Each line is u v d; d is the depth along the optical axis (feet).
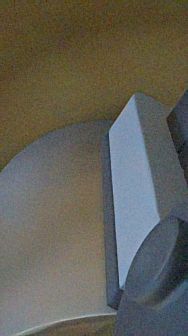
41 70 0.294
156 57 0.295
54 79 0.297
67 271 0.192
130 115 0.222
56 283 0.188
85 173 0.253
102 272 0.190
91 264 0.194
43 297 0.183
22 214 0.239
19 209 0.246
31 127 0.307
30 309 0.180
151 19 0.287
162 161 0.185
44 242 0.212
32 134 0.309
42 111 0.304
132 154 0.194
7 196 0.268
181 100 0.228
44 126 0.307
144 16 0.286
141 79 0.300
